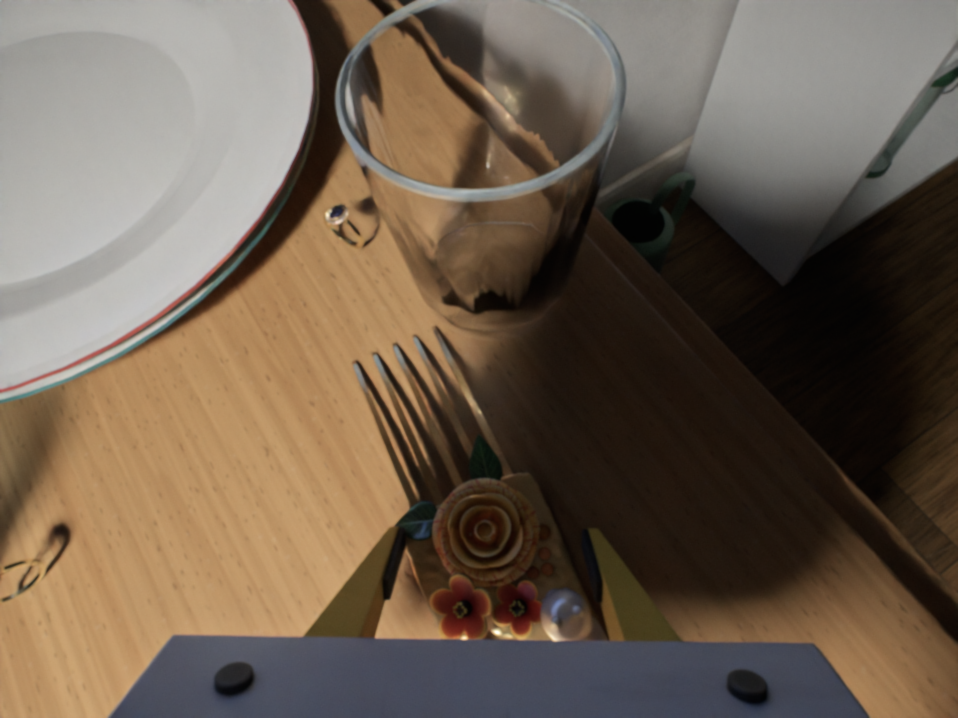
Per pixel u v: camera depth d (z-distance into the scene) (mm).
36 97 305
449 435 238
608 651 112
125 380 255
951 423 977
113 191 278
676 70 924
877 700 195
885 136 777
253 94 281
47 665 213
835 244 1119
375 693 102
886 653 200
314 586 218
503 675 106
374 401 245
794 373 1025
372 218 281
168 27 314
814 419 992
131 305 238
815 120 851
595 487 227
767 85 888
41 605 221
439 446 229
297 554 223
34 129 297
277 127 270
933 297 1067
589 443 234
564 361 247
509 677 105
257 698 101
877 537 239
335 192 288
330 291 266
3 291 258
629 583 176
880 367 1021
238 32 298
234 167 264
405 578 218
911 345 1033
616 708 98
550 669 107
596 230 302
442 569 212
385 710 98
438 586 210
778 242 1041
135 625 216
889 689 196
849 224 1052
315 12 339
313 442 240
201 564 224
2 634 218
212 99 293
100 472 240
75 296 243
